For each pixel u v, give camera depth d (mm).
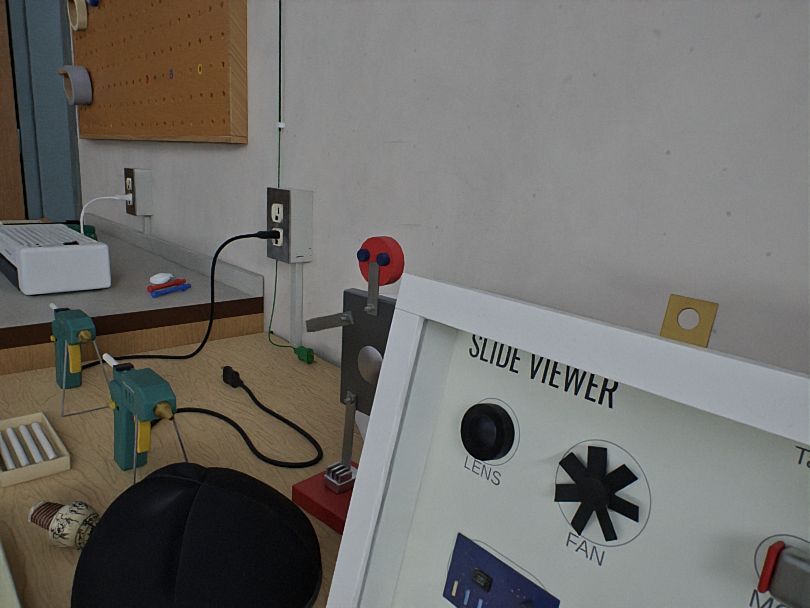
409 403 350
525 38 612
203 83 1134
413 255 780
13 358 854
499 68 641
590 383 297
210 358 933
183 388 810
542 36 597
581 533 291
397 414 344
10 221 1761
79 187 2014
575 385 303
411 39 738
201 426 701
